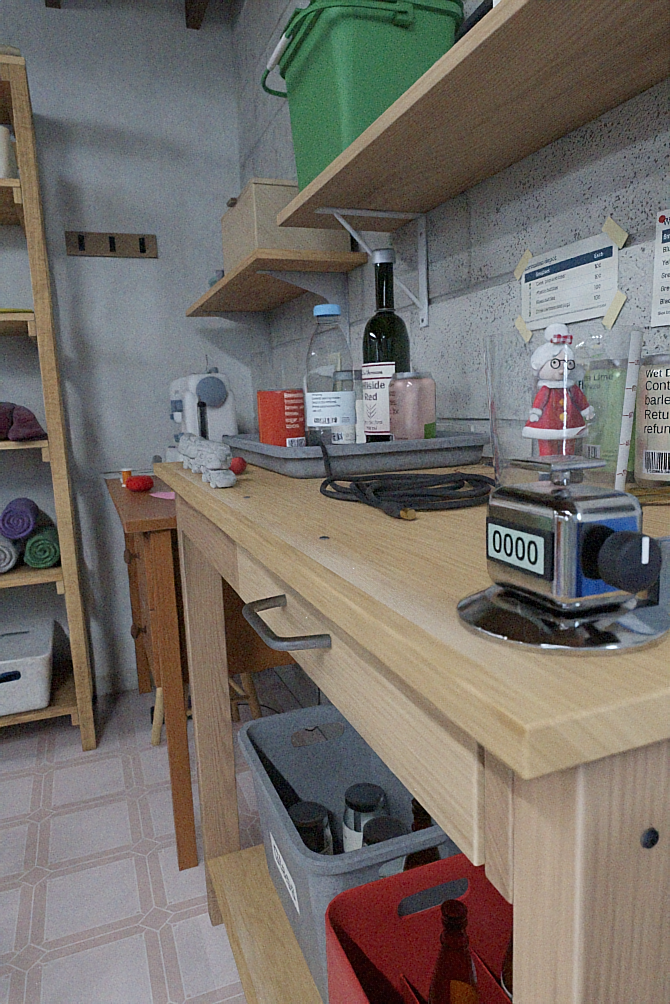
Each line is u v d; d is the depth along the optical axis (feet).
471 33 1.883
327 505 1.964
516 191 2.876
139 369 7.011
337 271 4.602
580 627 0.803
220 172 7.039
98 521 7.067
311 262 4.262
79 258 6.662
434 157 2.734
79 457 6.913
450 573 1.167
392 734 1.148
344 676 1.349
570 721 0.644
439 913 2.629
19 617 6.909
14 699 5.867
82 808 5.234
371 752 3.989
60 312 6.665
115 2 6.471
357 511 1.839
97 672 7.274
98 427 6.941
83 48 6.426
